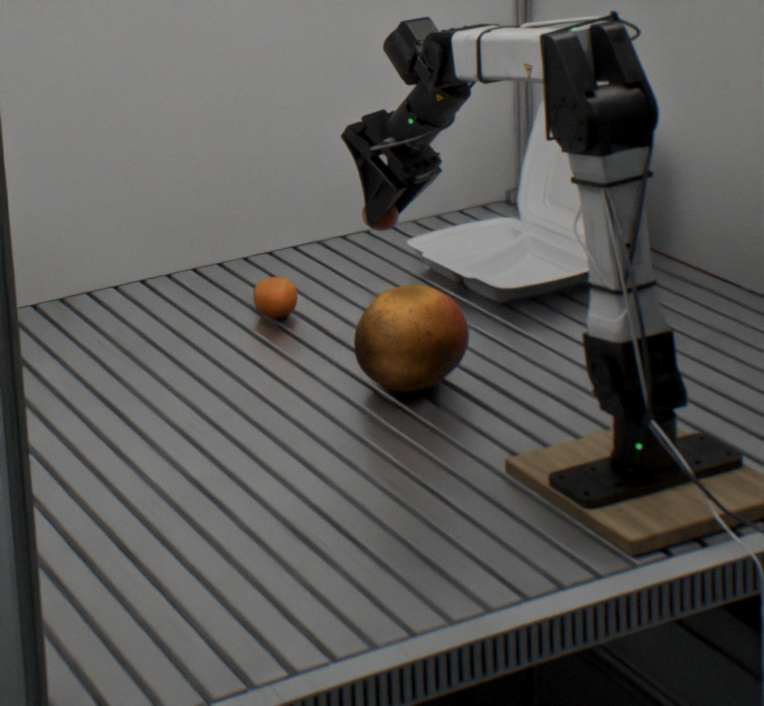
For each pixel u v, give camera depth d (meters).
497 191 2.868
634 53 1.902
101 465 2.071
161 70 2.575
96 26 2.518
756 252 2.440
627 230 1.883
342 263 2.648
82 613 1.790
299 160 2.703
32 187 2.529
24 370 2.345
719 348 2.288
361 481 1.995
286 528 1.905
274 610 1.756
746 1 2.377
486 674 1.712
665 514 1.857
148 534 1.911
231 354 2.351
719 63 2.441
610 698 3.124
